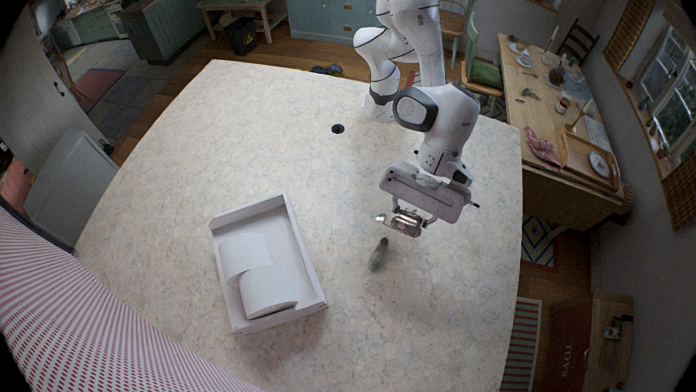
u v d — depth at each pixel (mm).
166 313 729
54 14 3227
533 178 1282
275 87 1254
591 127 1399
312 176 1001
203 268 816
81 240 826
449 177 542
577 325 1198
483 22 2600
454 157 518
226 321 736
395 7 499
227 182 983
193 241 861
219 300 767
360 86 1259
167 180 984
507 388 1298
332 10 2643
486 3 2394
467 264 841
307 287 706
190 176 995
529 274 1685
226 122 1139
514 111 1417
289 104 1192
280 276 615
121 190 956
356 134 1104
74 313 368
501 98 2597
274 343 713
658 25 990
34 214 1000
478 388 641
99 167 1556
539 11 2193
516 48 1793
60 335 246
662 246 970
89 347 299
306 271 728
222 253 628
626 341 958
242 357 685
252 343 709
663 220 1008
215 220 748
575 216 1393
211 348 690
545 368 1339
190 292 772
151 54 2719
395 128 1125
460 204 567
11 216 431
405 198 619
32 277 313
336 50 2931
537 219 1896
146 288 763
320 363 690
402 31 544
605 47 1670
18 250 331
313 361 692
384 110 1093
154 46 2584
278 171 1010
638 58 1386
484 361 683
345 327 745
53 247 639
